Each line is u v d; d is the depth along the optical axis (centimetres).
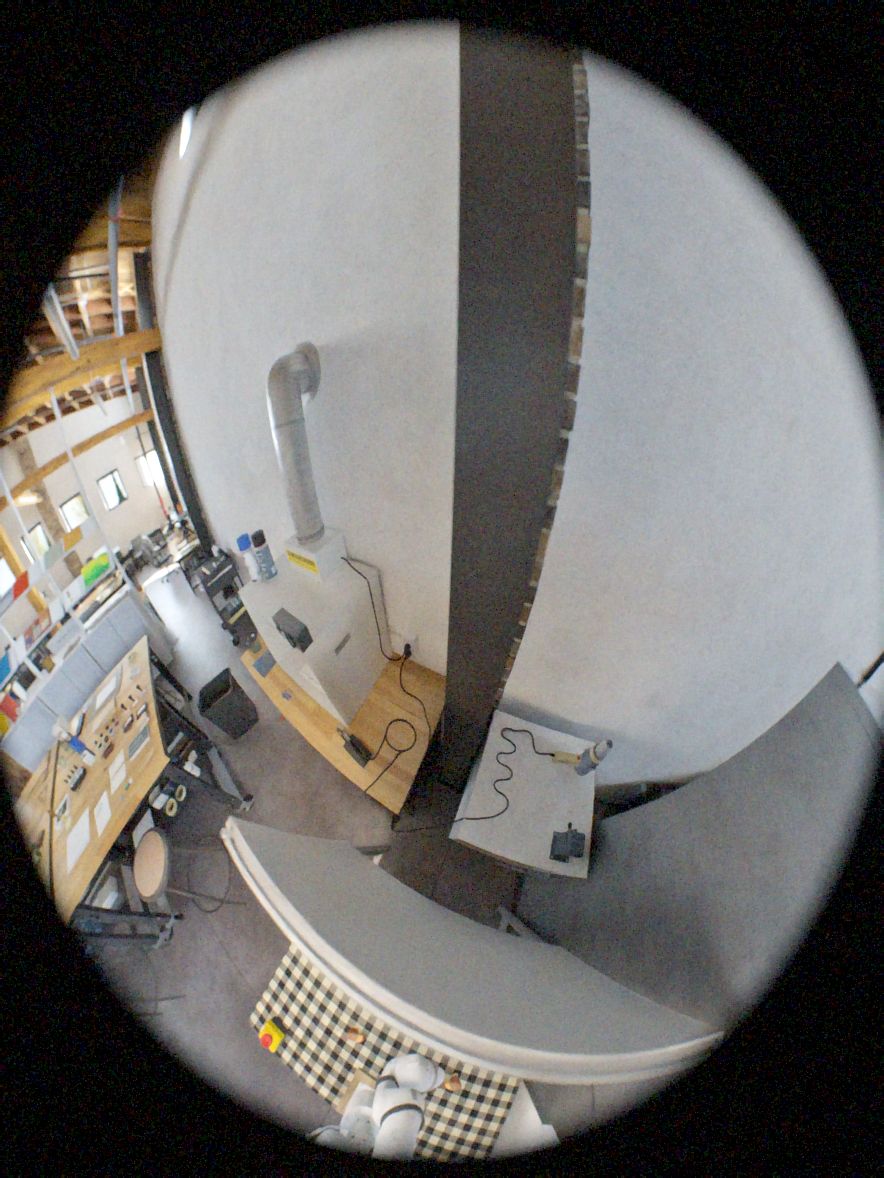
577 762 70.4
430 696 102.1
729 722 44.2
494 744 85.6
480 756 94.6
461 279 18.5
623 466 38.1
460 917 42.1
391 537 80.6
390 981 10.9
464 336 23.1
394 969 13.2
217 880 60.7
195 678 172.9
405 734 88.8
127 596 110.3
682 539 36.5
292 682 101.2
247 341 56.4
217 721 120.9
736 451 20.0
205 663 190.4
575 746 80.7
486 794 71.3
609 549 48.9
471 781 96.8
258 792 117.3
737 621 32.8
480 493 34.8
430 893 90.5
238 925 46.9
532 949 29.0
